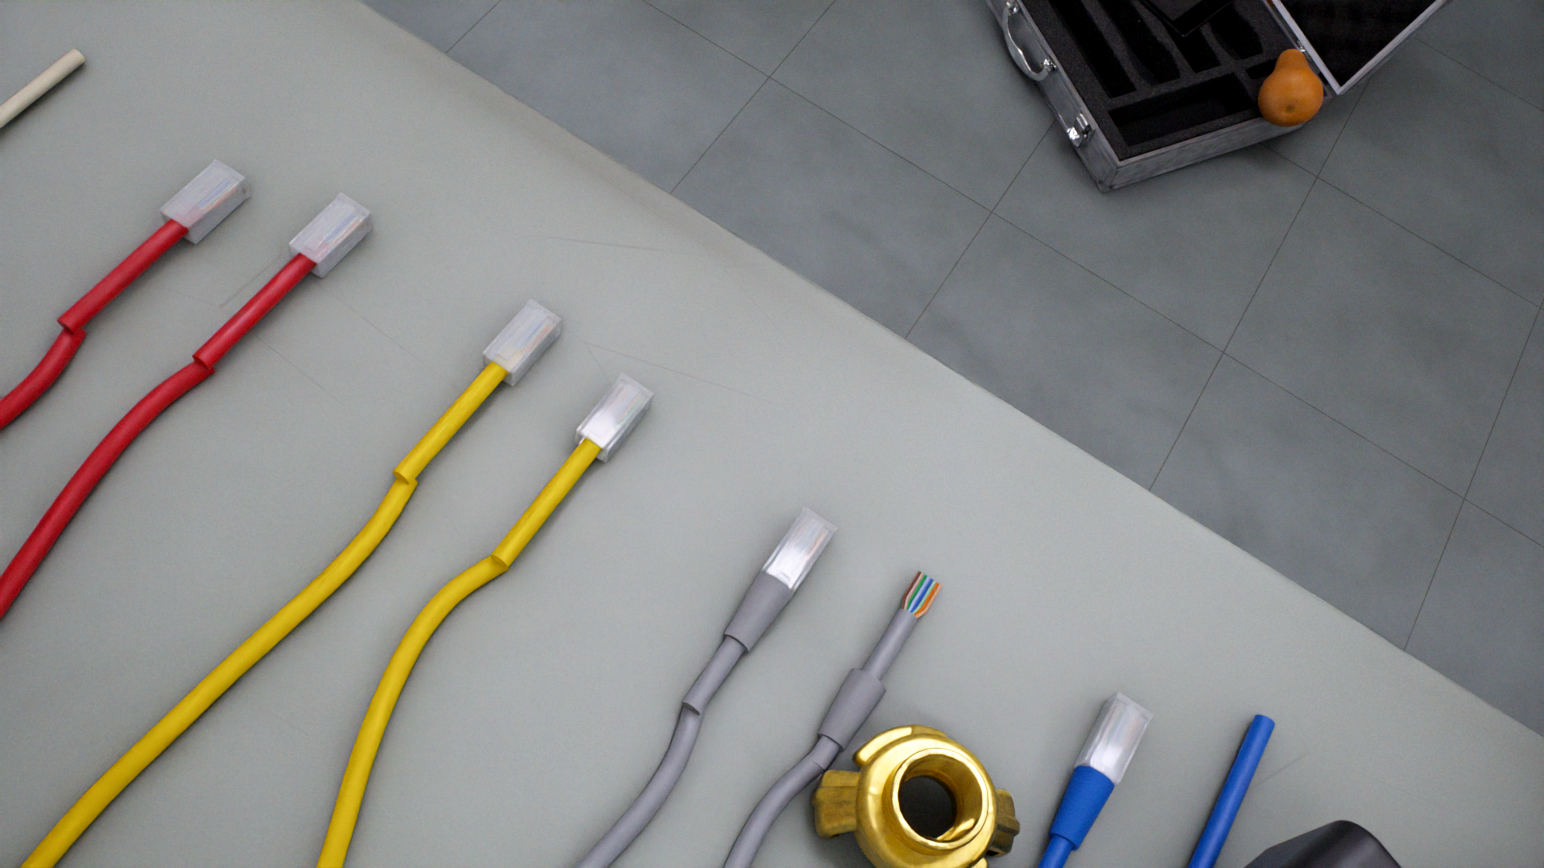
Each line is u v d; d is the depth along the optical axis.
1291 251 1.540
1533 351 1.534
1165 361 1.448
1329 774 0.372
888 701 0.361
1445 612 1.372
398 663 0.339
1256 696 0.378
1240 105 1.564
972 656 0.370
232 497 0.356
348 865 0.322
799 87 1.527
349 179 0.402
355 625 0.347
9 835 0.314
